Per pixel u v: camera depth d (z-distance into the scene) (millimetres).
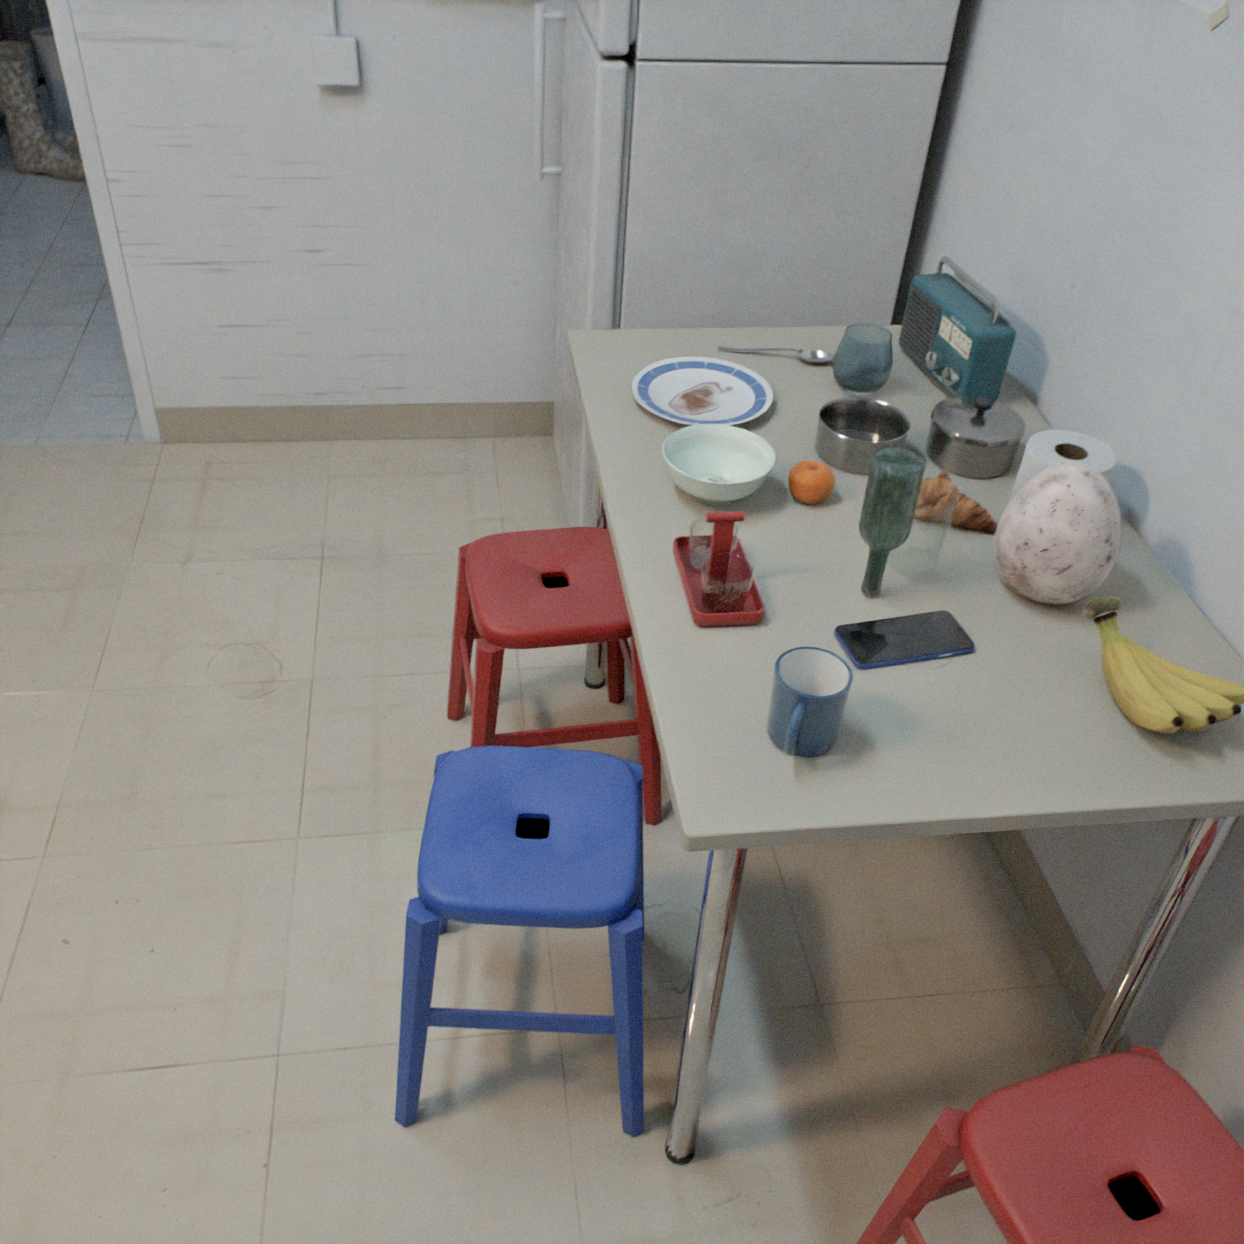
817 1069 1809
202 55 2534
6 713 2293
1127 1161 1269
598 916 1476
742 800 1229
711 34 2033
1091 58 1763
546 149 2739
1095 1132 1289
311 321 2911
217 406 3013
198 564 2678
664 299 2309
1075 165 1813
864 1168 1697
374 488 2951
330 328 2928
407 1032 1594
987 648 1440
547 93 2667
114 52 2510
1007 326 1829
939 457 1744
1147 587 1552
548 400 3126
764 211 2230
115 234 2725
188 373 2951
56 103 4557
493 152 2728
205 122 2612
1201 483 1544
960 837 2178
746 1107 1756
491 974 1904
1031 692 1382
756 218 2236
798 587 1513
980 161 2116
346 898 2002
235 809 2138
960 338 1852
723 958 1409
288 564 2696
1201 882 1438
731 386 1903
